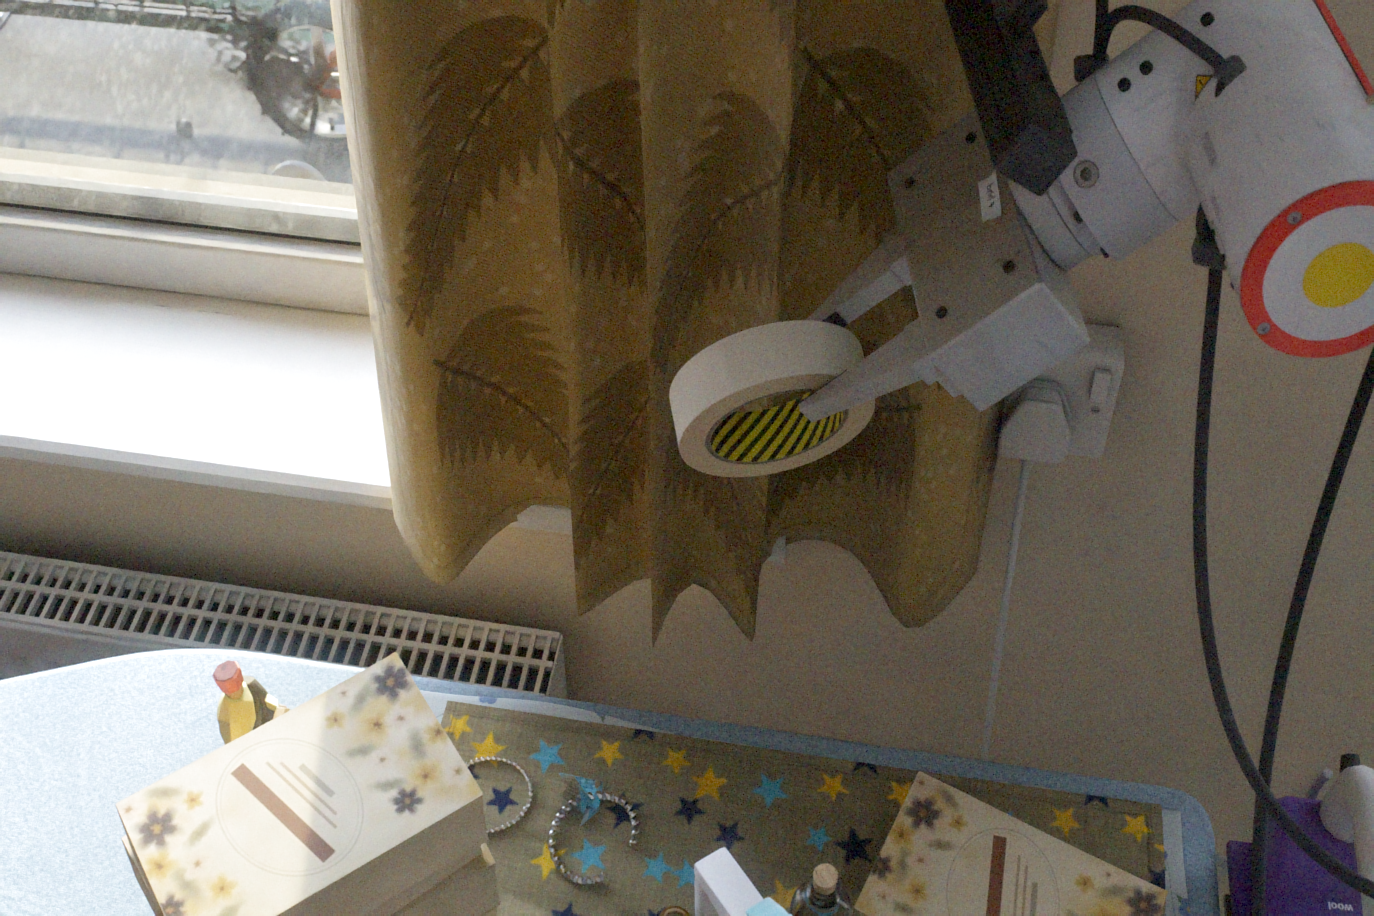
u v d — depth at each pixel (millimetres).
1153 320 1091
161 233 1404
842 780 1125
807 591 1337
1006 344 771
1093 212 759
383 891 881
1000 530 1251
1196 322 1086
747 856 1087
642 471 1159
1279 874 1032
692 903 1065
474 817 895
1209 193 689
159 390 1357
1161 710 1361
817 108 979
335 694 928
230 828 869
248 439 1319
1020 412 1089
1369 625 1250
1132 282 1074
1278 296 653
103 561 1478
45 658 1415
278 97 1302
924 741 1445
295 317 1415
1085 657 1332
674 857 1088
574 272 996
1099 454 1133
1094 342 1088
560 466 1240
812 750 1145
